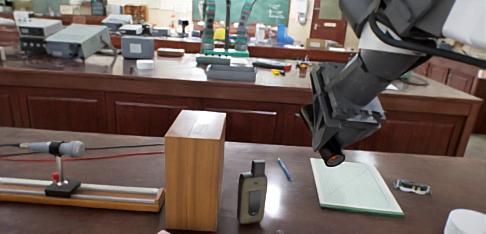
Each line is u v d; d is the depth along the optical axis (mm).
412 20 303
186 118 723
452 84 4382
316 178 941
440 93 2215
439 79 4695
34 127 2283
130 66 2419
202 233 692
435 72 4808
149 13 10041
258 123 2233
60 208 741
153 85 2140
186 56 3079
